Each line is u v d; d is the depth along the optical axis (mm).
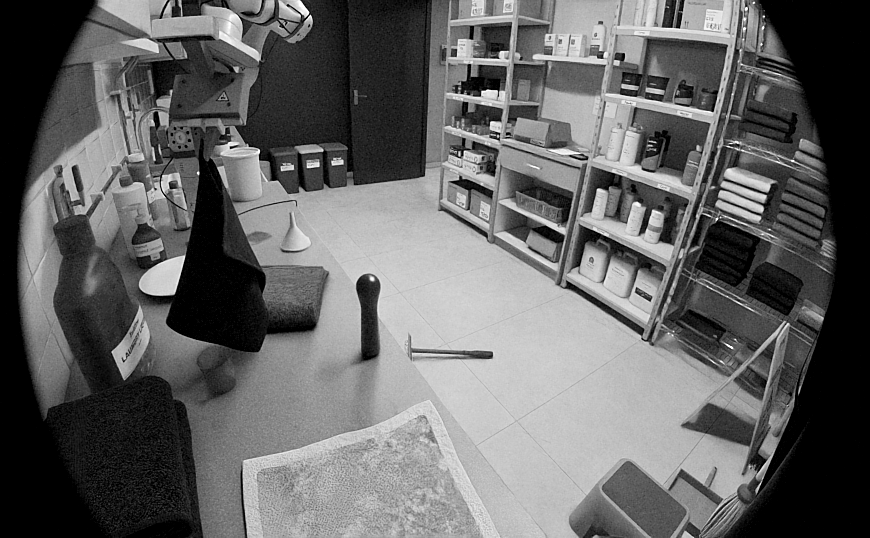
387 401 603
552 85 2920
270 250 1047
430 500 459
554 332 2261
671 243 2147
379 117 4458
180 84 520
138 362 570
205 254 545
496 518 445
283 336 729
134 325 573
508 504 461
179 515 336
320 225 3524
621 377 1937
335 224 3562
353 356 691
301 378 636
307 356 684
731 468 1425
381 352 704
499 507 458
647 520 1061
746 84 1718
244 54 525
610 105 2520
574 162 2367
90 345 478
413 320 2302
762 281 1627
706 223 2085
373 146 4570
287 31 774
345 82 4431
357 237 3327
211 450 500
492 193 3432
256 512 426
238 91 532
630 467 1232
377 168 4717
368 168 4654
